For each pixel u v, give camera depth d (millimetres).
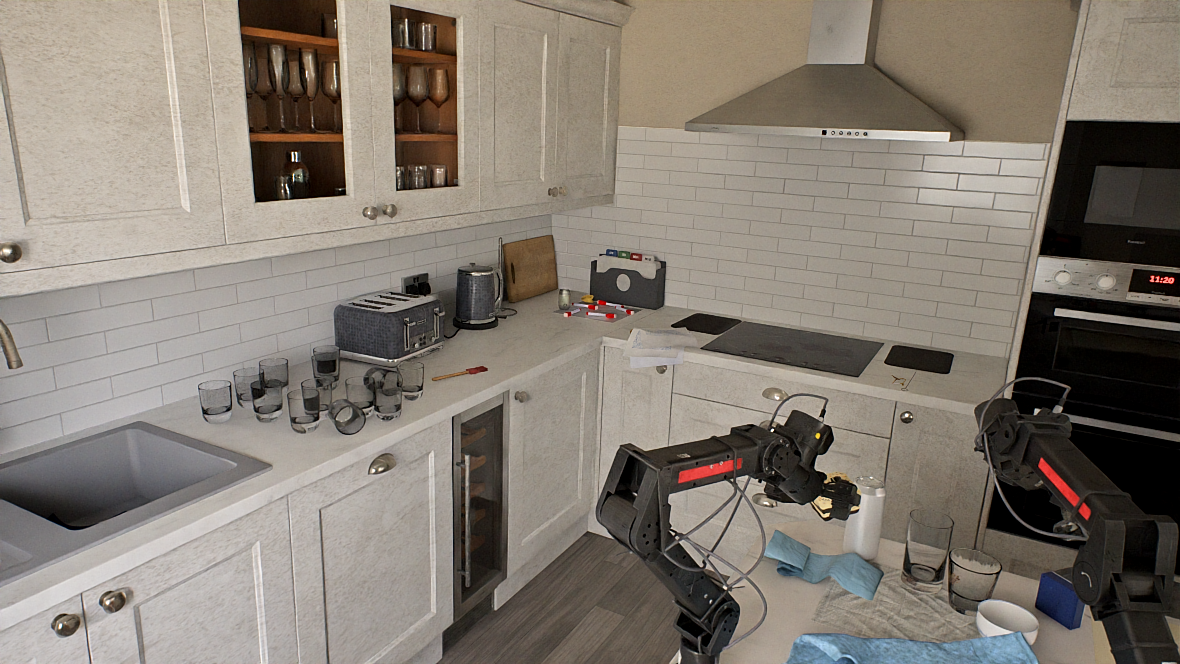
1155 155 2147
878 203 3103
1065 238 2286
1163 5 2075
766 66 3203
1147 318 2235
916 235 3061
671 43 3374
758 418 2870
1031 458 1139
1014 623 1347
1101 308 2282
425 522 2333
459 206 2674
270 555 1825
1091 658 1307
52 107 1554
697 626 1210
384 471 2081
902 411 2616
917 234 3059
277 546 1839
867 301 3206
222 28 1824
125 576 1523
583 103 3293
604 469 3253
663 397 3043
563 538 3237
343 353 2660
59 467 1896
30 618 1384
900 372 2782
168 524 1599
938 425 2570
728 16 3234
